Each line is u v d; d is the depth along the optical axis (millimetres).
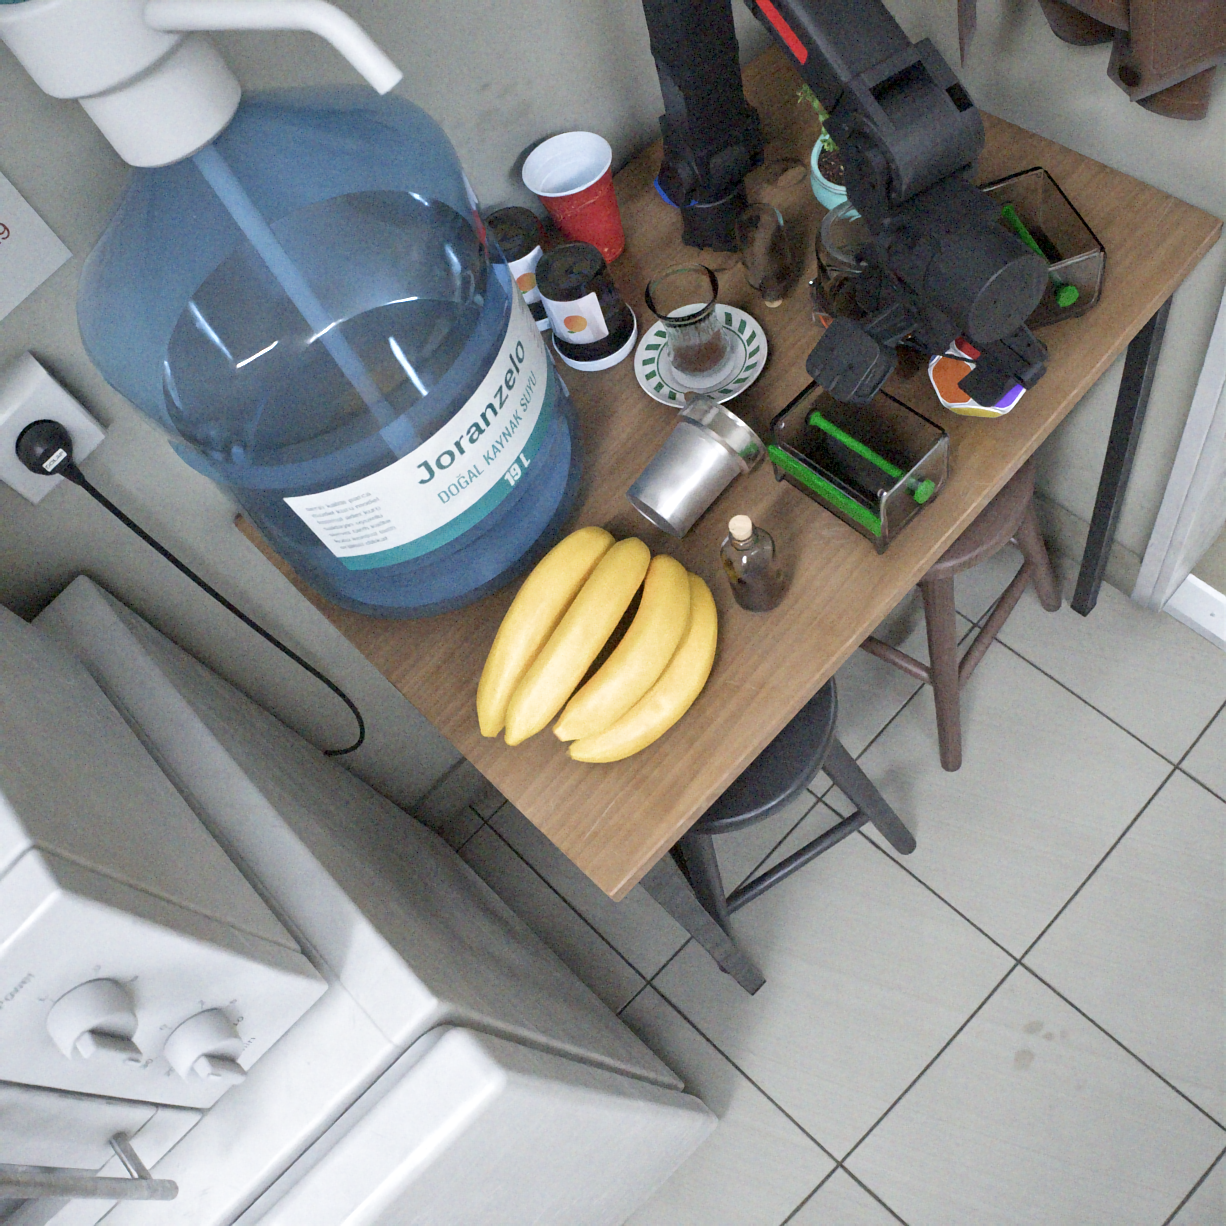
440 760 1537
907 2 1011
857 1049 1370
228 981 588
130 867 551
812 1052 1382
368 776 1436
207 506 1001
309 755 1156
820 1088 1360
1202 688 1456
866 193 640
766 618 841
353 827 989
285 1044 680
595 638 774
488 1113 657
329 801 1002
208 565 1042
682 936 1489
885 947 1418
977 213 631
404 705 1402
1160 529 1354
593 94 1030
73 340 811
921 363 907
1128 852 1391
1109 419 1286
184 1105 633
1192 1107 1238
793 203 1018
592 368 979
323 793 1013
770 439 909
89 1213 627
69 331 805
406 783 1510
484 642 891
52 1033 491
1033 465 1179
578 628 772
